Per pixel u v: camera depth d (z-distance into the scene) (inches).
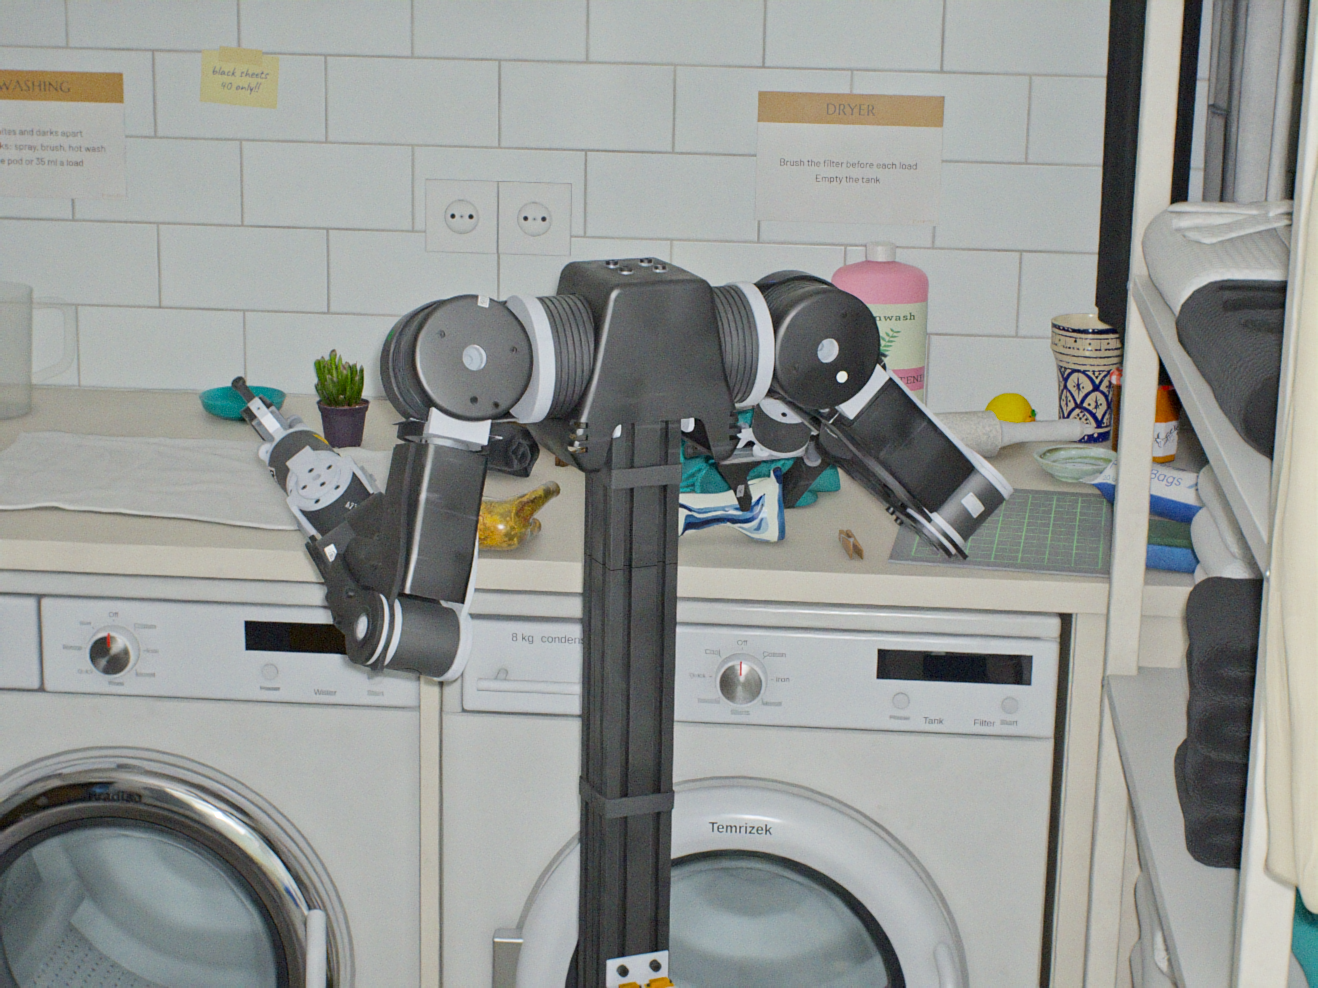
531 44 124.44
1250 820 62.61
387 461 117.41
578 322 87.06
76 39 125.94
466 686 107.58
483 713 108.15
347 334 128.56
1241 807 80.13
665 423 89.70
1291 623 53.84
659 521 90.54
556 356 86.50
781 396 92.46
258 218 127.45
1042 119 123.58
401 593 87.38
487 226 126.34
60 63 126.28
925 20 122.85
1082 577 103.43
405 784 109.20
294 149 126.49
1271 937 63.11
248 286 128.32
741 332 88.93
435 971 110.55
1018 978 109.15
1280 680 55.41
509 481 115.22
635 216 126.10
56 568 105.66
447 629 85.68
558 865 108.72
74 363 129.92
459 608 86.30
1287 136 103.10
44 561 105.63
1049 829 112.17
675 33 123.83
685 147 125.12
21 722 109.76
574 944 108.47
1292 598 53.63
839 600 103.63
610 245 126.54
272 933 110.09
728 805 106.56
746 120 124.59
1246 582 85.02
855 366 90.77
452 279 127.51
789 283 91.36
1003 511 111.71
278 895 108.80
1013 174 124.31
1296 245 59.26
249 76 125.73
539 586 104.38
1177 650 103.96
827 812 106.88
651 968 93.91
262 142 126.52
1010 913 108.47
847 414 91.53
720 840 106.69
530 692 105.68
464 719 108.10
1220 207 87.48
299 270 127.94
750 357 89.10
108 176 127.36
